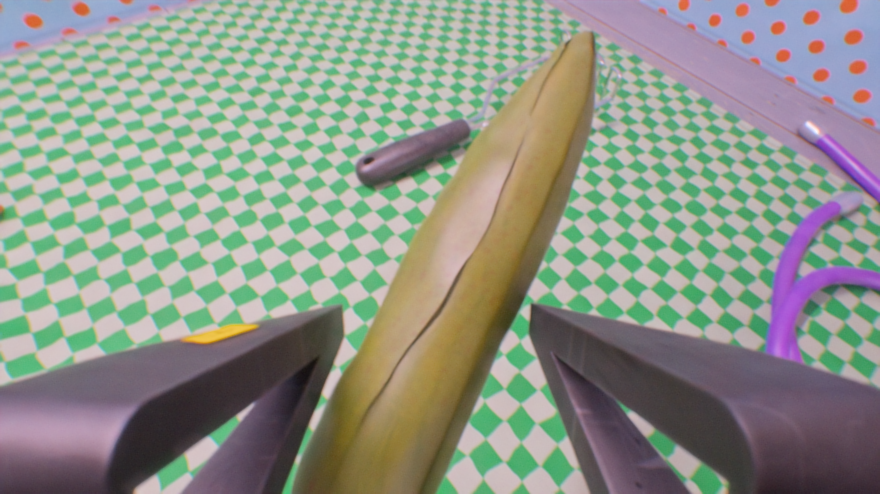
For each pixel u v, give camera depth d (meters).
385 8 0.574
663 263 0.374
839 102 0.513
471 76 0.503
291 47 0.513
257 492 0.079
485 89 0.492
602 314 0.342
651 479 0.082
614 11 0.609
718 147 0.461
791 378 0.056
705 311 0.350
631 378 0.071
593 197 0.411
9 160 0.392
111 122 0.426
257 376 0.076
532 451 0.284
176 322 0.317
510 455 0.282
